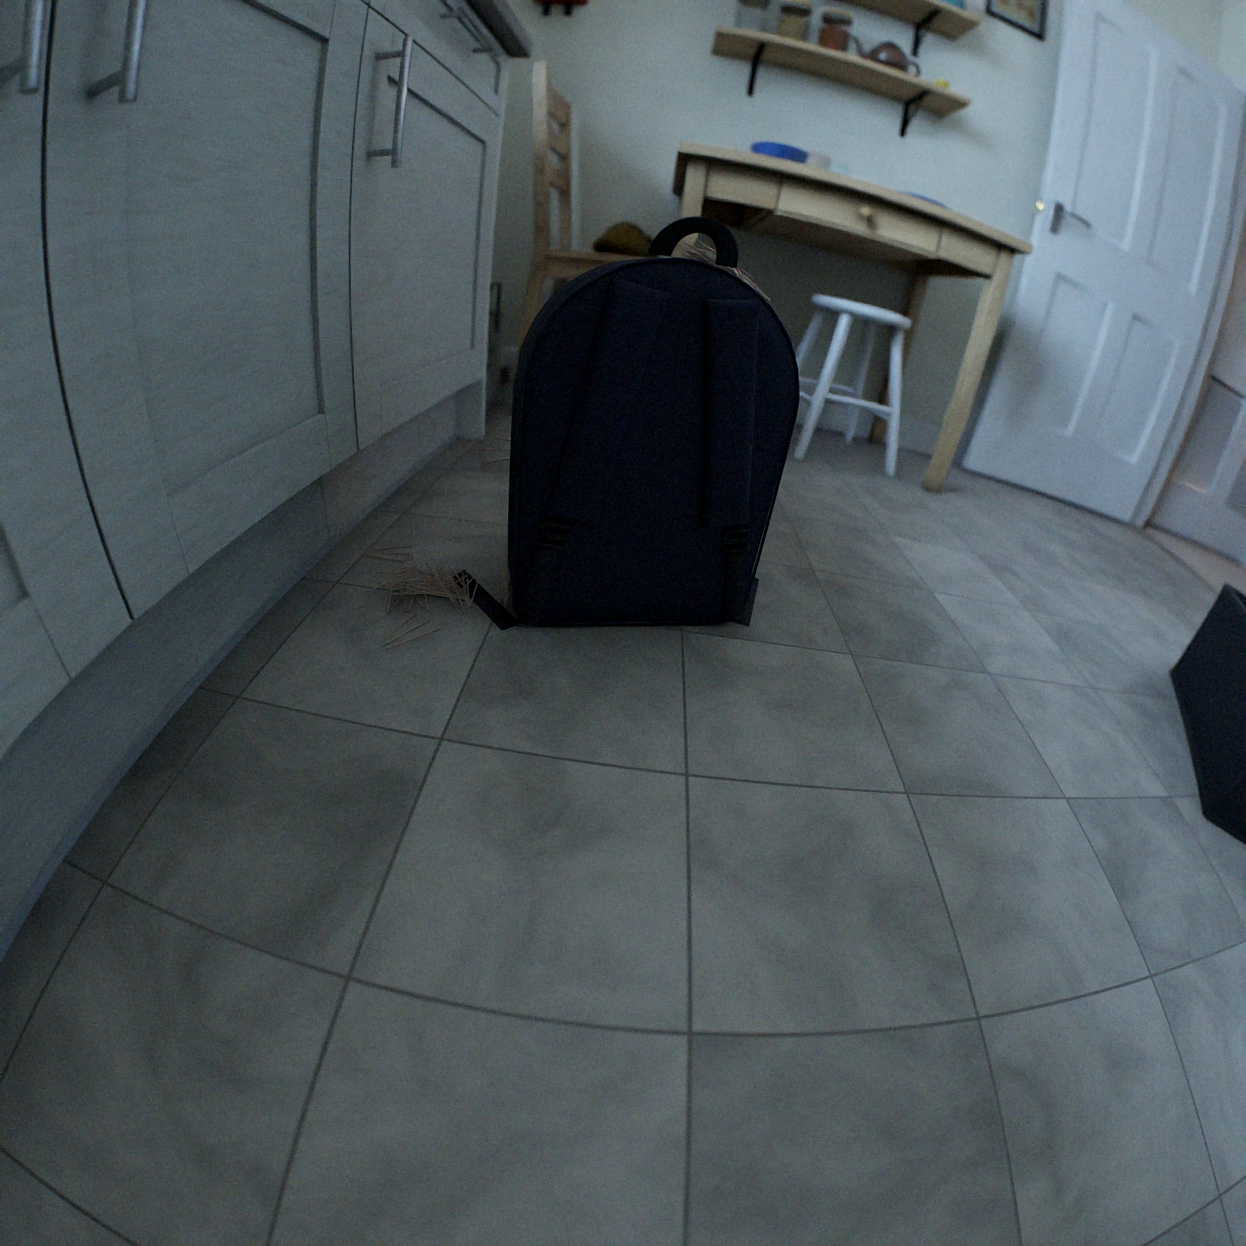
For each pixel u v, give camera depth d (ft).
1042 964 1.080
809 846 1.404
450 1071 0.845
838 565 2.909
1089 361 4.650
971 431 5.870
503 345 5.809
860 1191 0.673
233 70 0.782
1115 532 5.070
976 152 3.966
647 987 1.051
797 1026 0.988
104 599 0.952
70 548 0.831
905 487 4.519
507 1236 0.592
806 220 3.421
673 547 1.975
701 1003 1.028
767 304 1.513
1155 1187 0.478
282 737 1.470
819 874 1.329
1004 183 4.101
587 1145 0.760
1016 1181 0.620
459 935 1.095
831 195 3.278
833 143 4.222
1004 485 5.560
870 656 2.210
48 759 0.937
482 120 2.393
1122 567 3.989
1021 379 4.936
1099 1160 0.597
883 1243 0.569
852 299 5.193
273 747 1.433
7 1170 0.314
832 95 3.900
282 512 1.965
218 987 0.859
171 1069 0.677
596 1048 0.927
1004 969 1.080
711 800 1.512
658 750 1.651
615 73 3.983
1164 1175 0.493
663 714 1.786
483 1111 0.790
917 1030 0.967
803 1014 1.012
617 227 3.974
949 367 5.468
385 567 2.326
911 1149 0.735
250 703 1.554
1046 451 5.335
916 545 3.366
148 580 1.095
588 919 1.175
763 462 1.836
